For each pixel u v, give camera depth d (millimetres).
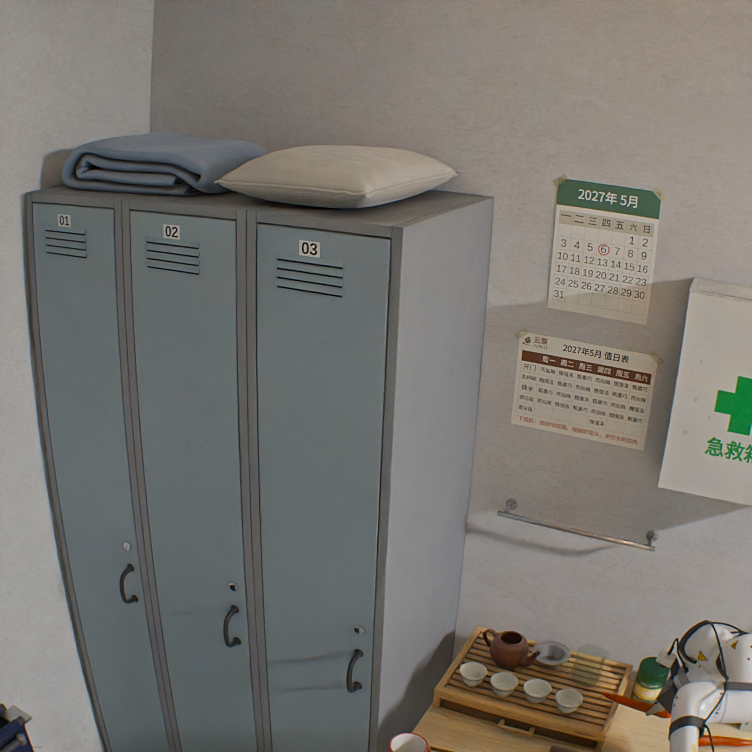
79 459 1828
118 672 2039
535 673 1827
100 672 2082
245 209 1435
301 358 1474
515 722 1706
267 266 1448
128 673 2019
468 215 1576
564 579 1894
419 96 1703
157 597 1857
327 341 1440
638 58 1483
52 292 1711
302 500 1569
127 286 1606
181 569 1783
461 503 1884
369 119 1767
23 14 1538
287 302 1452
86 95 1793
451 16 1617
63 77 1709
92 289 1652
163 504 1743
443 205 1550
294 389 1500
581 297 1683
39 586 1944
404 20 1662
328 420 1488
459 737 1696
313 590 1628
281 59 1812
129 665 2003
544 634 1963
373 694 1650
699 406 1508
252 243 1448
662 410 1677
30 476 1872
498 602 1992
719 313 1441
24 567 1886
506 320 1772
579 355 1722
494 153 1673
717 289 1477
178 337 1584
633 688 1794
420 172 1554
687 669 1520
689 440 1536
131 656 1984
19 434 1818
